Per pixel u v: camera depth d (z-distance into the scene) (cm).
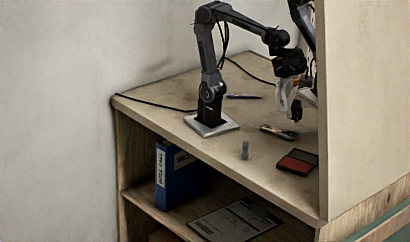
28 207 274.1
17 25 240.6
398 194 248.9
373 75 212.1
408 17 218.7
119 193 302.7
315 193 228.1
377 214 243.2
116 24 270.3
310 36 278.0
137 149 300.2
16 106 253.0
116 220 310.9
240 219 287.7
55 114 266.5
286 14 337.2
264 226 284.2
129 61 281.8
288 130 260.4
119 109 279.0
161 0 281.0
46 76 257.1
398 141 229.8
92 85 273.5
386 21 210.9
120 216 308.4
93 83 273.5
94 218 301.2
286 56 230.6
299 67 228.6
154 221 325.0
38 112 260.7
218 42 312.6
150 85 291.4
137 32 278.9
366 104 212.8
